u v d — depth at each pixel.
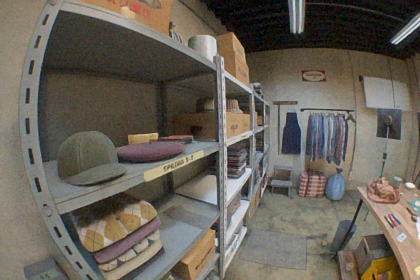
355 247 0.808
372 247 0.550
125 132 0.722
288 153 2.663
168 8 0.377
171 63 0.600
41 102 0.304
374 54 1.361
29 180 0.104
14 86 0.174
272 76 2.614
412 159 0.978
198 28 1.264
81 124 0.498
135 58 0.487
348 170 2.039
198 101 0.990
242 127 1.171
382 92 1.378
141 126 0.818
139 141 0.696
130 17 0.267
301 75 2.328
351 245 0.870
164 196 0.944
